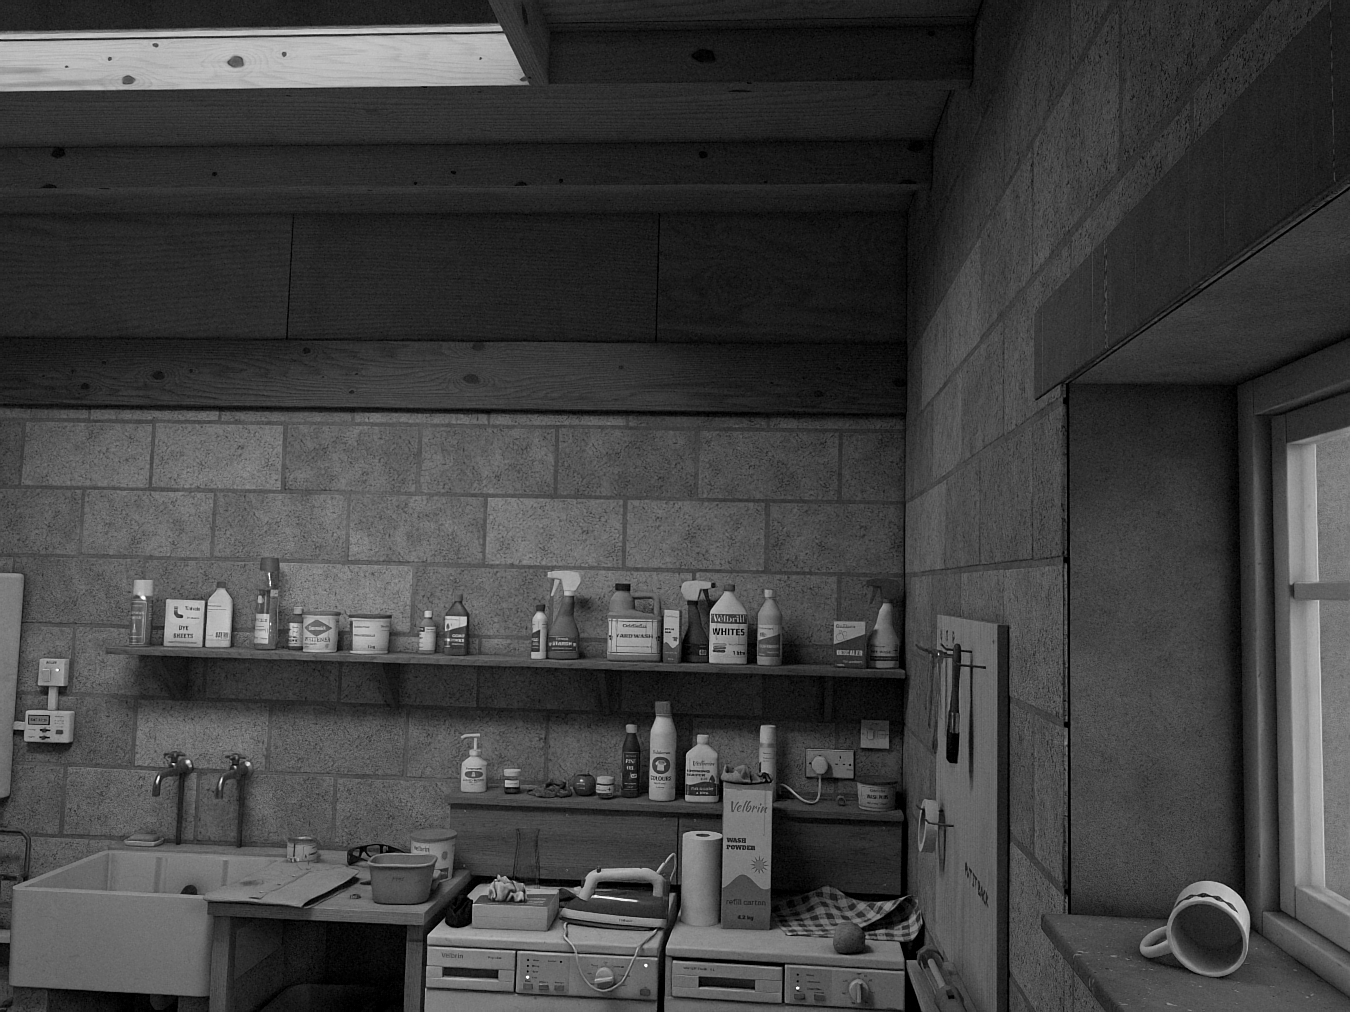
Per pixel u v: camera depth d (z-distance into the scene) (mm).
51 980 3008
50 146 3157
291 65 2471
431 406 3568
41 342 3691
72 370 3674
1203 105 1059
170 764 3485
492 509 3562
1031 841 1708
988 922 1920
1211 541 1539
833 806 3306
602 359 3536
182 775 3544
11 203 3658
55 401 3670
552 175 3038
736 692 3453
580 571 3523
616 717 3475
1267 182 907
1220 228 1003
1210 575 1536
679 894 3416
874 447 3482
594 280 3591
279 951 3399
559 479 3552
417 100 2795
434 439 3595
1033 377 1744
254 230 3697
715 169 3003
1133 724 1527
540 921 2891
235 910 2914
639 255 3587
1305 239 919
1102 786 1524
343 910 2892
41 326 3728
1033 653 1714
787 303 3536
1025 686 1764
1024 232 1828
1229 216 983
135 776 3581
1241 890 1499
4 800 3609
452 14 2445
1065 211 1567
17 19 2526
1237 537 1537
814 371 3480
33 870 3582
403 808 3505
